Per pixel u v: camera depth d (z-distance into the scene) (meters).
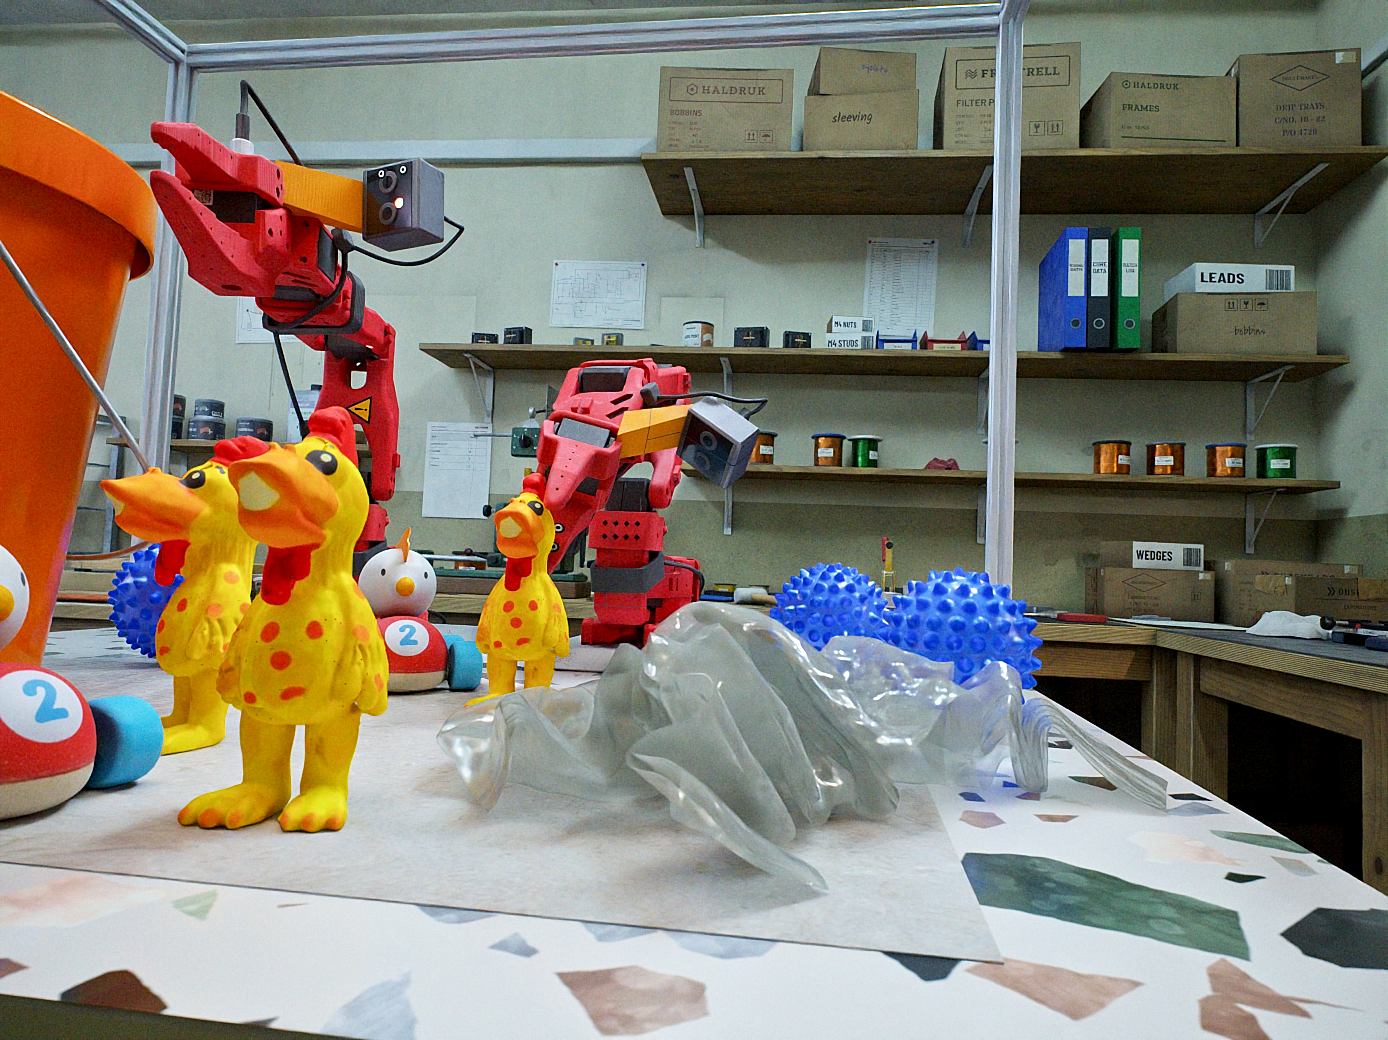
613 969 0.178
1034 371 2.483
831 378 2.629
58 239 0.417
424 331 2.770
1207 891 0.238
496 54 0.868
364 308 0.606
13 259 0.398
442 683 0.566
